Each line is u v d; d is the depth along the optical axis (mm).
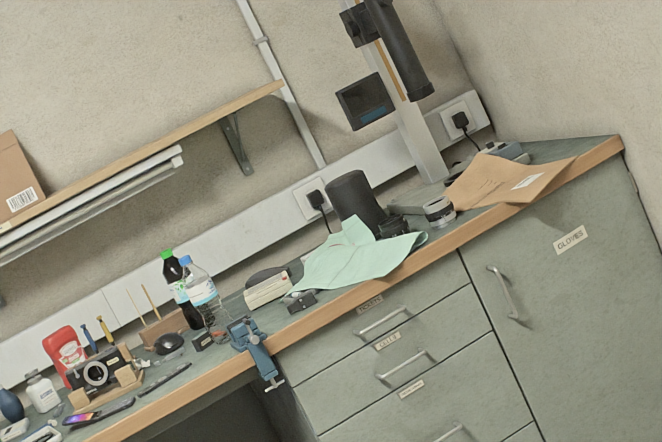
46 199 2399
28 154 2601
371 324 2262
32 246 2439
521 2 2525
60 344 2366
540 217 2383
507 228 2357
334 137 2853
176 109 2717
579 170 2388
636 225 2467
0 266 2585
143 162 2471
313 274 2511
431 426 2313
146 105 2692
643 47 2175
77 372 2285
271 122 2798
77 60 2633
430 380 2308
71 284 2644
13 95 2584
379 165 2846
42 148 2612
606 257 2442
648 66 2193
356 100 2603
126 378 2279
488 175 2530
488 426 2357
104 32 2652
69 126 2632
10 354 2553
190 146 2731
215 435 2710
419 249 2283
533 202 2353
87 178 2416
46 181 2617
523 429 2386
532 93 2699
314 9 2826
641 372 2485
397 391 2285
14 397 2472
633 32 2181
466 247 2327
